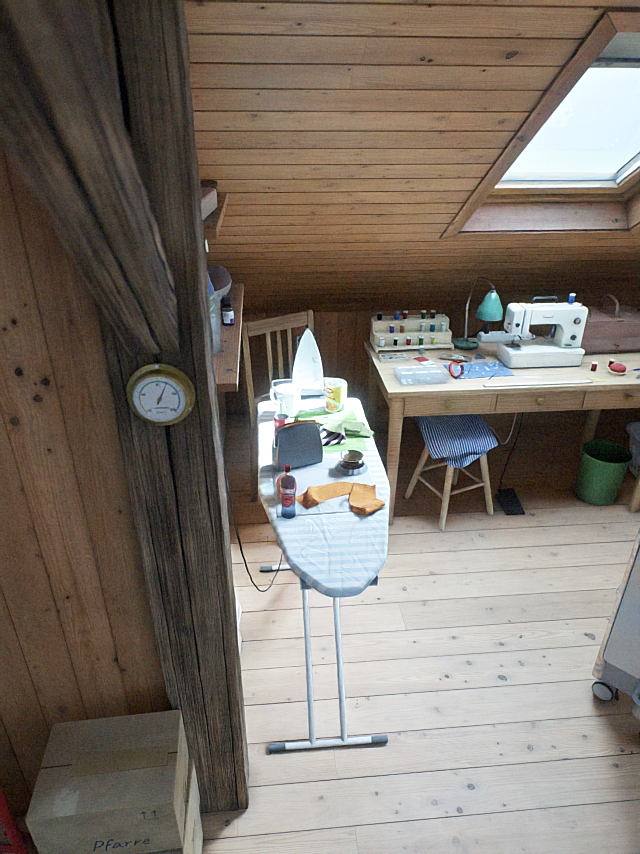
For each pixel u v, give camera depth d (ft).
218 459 3.942
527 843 5.524
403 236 8.415
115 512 4.185
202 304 3.398
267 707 6.767
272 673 7.174
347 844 5.512
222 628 4.621
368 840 5.541
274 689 6.977
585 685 7.039
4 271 3.346
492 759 6.235
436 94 5.217
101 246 2.389
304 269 9.606
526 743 6.393
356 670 7.216
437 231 8.287
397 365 9.306
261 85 4.987
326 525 5.049
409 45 4.590
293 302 11.473
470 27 4.432
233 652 4.756
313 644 7.566
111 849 4.295
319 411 6.934
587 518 9.911
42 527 4.190
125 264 2.533
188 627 4.566
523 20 4.386
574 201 8.447
